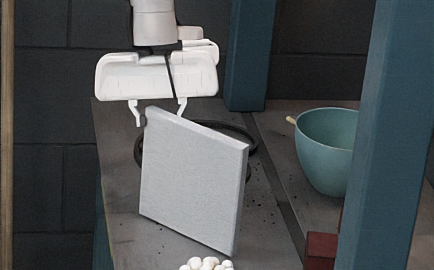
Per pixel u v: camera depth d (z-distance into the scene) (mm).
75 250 2588
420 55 1357
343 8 2418
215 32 2397
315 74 2480
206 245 1863
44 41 2346
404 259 1491
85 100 2421
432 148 2152
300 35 2431
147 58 1818
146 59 1804
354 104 2436
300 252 1873
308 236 1817
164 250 1838
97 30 2353
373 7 2428
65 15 2327
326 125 2120
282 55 2446
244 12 2245
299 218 1971
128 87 1821
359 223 1455
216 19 2384
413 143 1412
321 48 2453
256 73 2311
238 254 1847
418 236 1951
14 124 2421
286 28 2419
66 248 2581
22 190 2496
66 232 2562
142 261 1803
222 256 1837
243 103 2337
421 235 1955
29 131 2434
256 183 2073
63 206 2530
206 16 2377
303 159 2015
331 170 1980
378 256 1482
